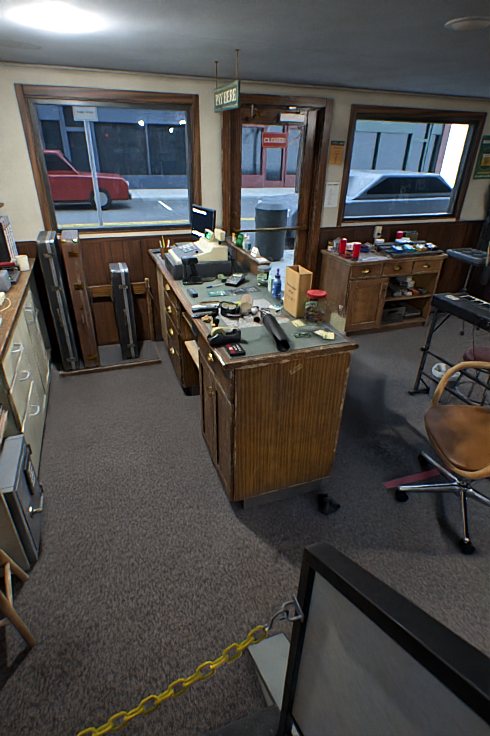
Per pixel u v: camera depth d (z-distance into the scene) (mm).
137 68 2809
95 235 3363
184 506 2178
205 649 1561
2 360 1857
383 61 2408
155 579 1809
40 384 2738
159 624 1639
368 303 4007
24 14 1666
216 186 3509
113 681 1462
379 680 558
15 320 2148
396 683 518
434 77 2895
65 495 2229
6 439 1946
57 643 1569
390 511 2175
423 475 2420
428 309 4343
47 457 2494
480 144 4206
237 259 3150
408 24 1686
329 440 2128
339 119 3600
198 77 3057
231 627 1634
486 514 2170
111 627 1625
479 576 1852
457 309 2708
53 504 2172
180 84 3076
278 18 1647
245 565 1878
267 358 1743
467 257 4053
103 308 3666
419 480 2383
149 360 3554
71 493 2242
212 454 2340
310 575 724
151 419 2860
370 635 563
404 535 2041
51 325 3580
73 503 2180
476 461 1828
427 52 2161
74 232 3111
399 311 4250
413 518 2137
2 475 1736
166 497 2231
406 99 3721
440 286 4936
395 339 4147
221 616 1672
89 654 1537
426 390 3247
